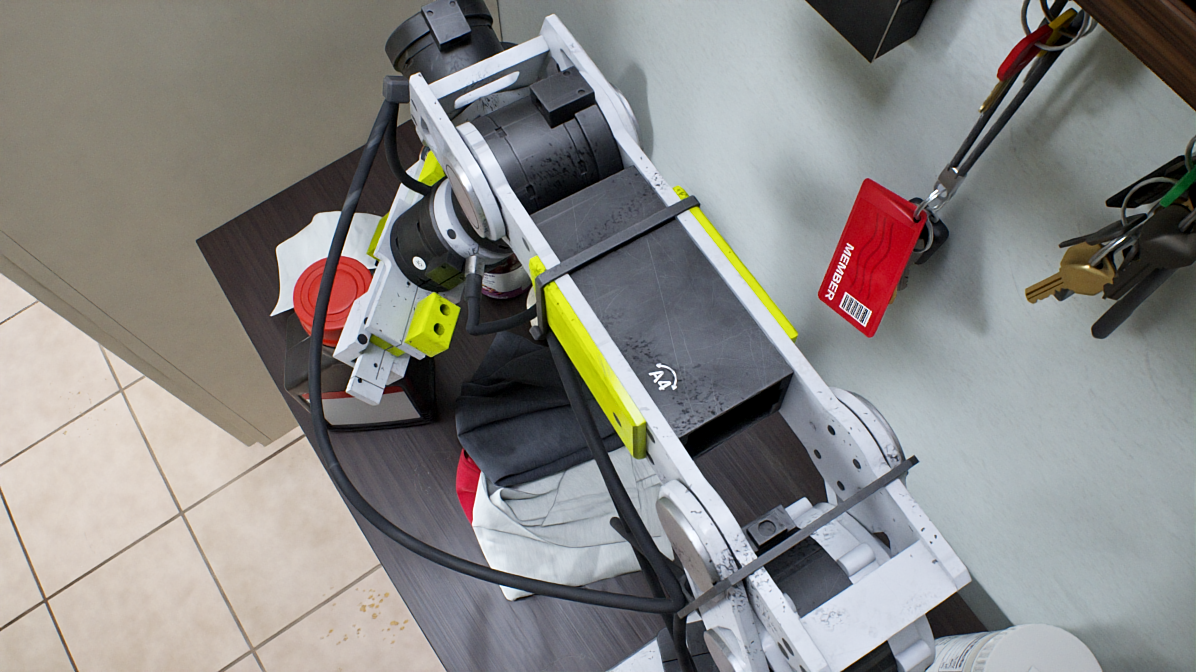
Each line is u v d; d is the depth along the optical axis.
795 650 0.259
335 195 0.861
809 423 0.314
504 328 0.471
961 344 0.560
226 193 0.929
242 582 1.511
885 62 0.472
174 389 1.183
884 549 0.335
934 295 0.556
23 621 1.471
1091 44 0.350
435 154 0.409
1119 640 0.581
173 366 1.128
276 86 0.851
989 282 0.500
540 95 0.348
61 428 1.618
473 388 0.758
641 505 0.727
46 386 1.649
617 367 0.306
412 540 0.411
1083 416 0.490
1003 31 0.388
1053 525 0.579
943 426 0.638
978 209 0.473
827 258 0.651
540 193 0.355
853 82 0.506
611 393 0.303
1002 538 0.651
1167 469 0.450
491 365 0.785
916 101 0.468
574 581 0.708
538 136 0.351
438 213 0.470
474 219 0.371
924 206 0.458
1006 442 0.576
